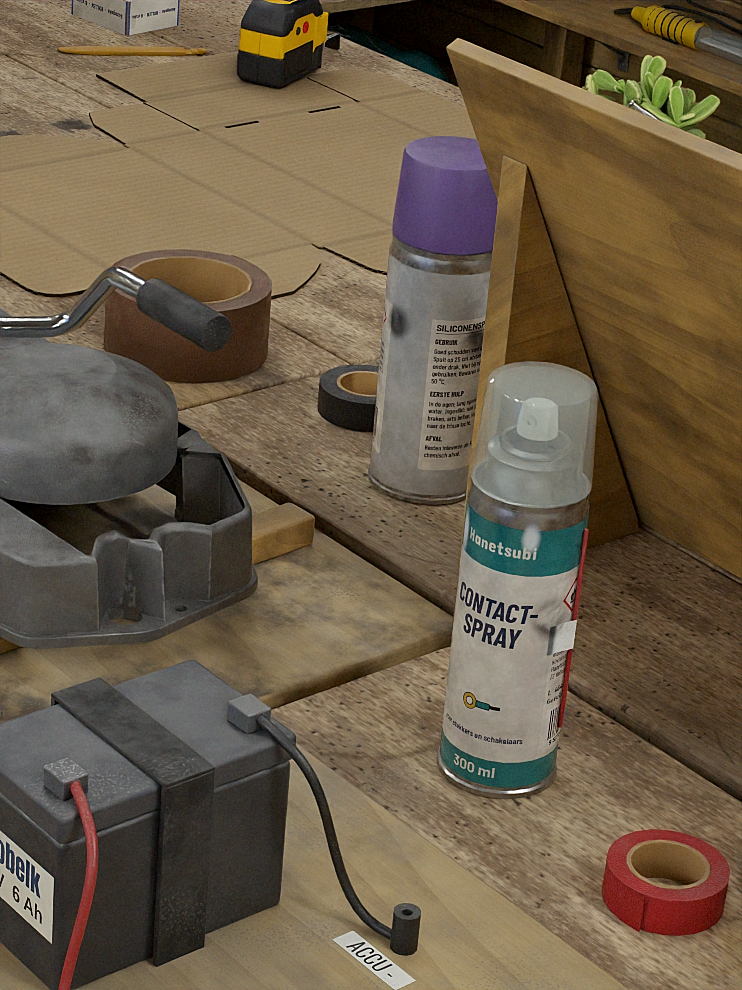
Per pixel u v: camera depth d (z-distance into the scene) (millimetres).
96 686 1035
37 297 1665
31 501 1271
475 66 1226
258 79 2092
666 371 1286
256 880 1040
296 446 1495
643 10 3818
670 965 1072
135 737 1003
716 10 3948
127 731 1007
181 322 1346
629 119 1154
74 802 963
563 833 1154
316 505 1428
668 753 1241
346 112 2052
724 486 1322
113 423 1277
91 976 998
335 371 1551
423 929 1051
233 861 1026
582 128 1187
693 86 4110
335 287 1722
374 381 1554
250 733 1016
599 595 1360
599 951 1077
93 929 988
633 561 1399
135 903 998
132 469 1283
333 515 1419
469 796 1175
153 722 1014
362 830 1112
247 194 1862
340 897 1066
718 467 1313
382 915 1057
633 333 1286
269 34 2072
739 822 1174
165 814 981
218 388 1559
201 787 988
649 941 1086
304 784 1141
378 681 1262
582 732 1234
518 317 1293
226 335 1346
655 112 1838
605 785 1193
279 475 1459
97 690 1032
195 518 1352
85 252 1735
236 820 1017
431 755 1204
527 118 1221
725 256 1165
